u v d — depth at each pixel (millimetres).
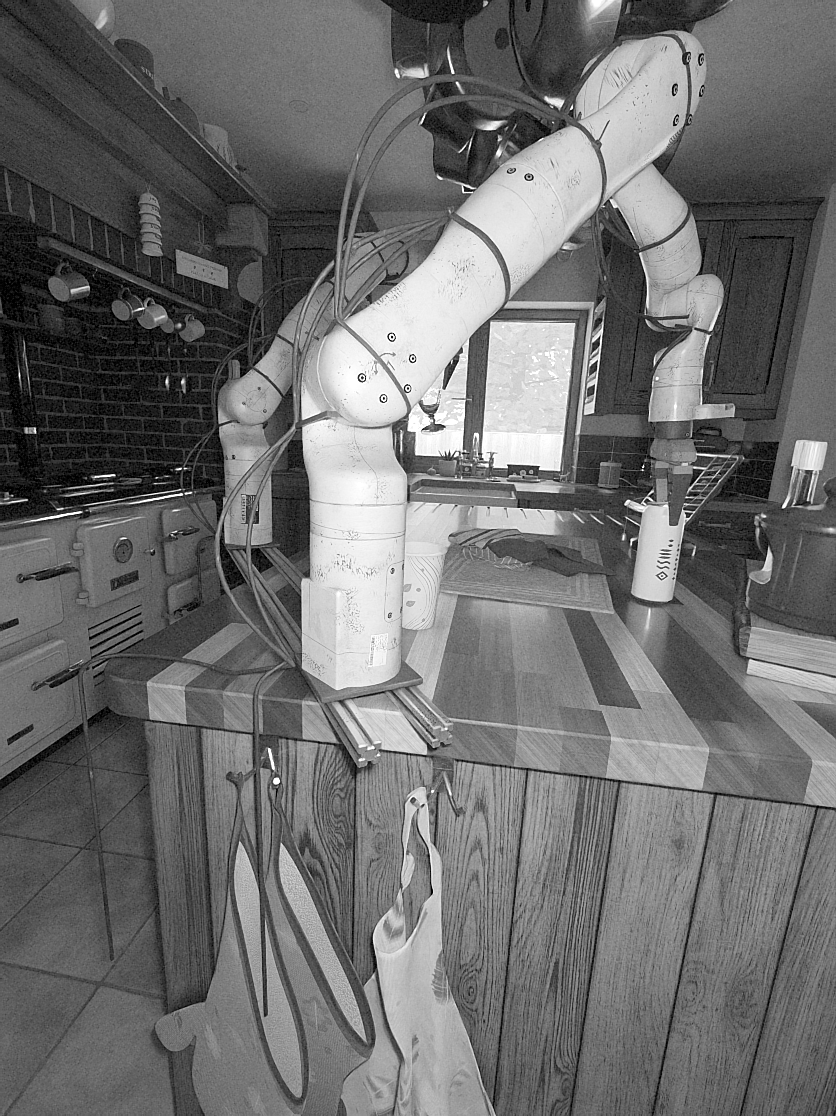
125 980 1101
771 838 505
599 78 510
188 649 609
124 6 1662
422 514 1732
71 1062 956
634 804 519
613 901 547
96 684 1981
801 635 527
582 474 3262
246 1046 553
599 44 733
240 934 532
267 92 2056
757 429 2921
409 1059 503
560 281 3051
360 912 601
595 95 516
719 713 514
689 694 550
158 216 1930
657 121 486
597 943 562
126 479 2210
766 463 2785
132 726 2025
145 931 1209
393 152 2454
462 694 530
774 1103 571
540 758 480
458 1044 589
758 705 533
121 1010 1045
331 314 1040
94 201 1728
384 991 487
